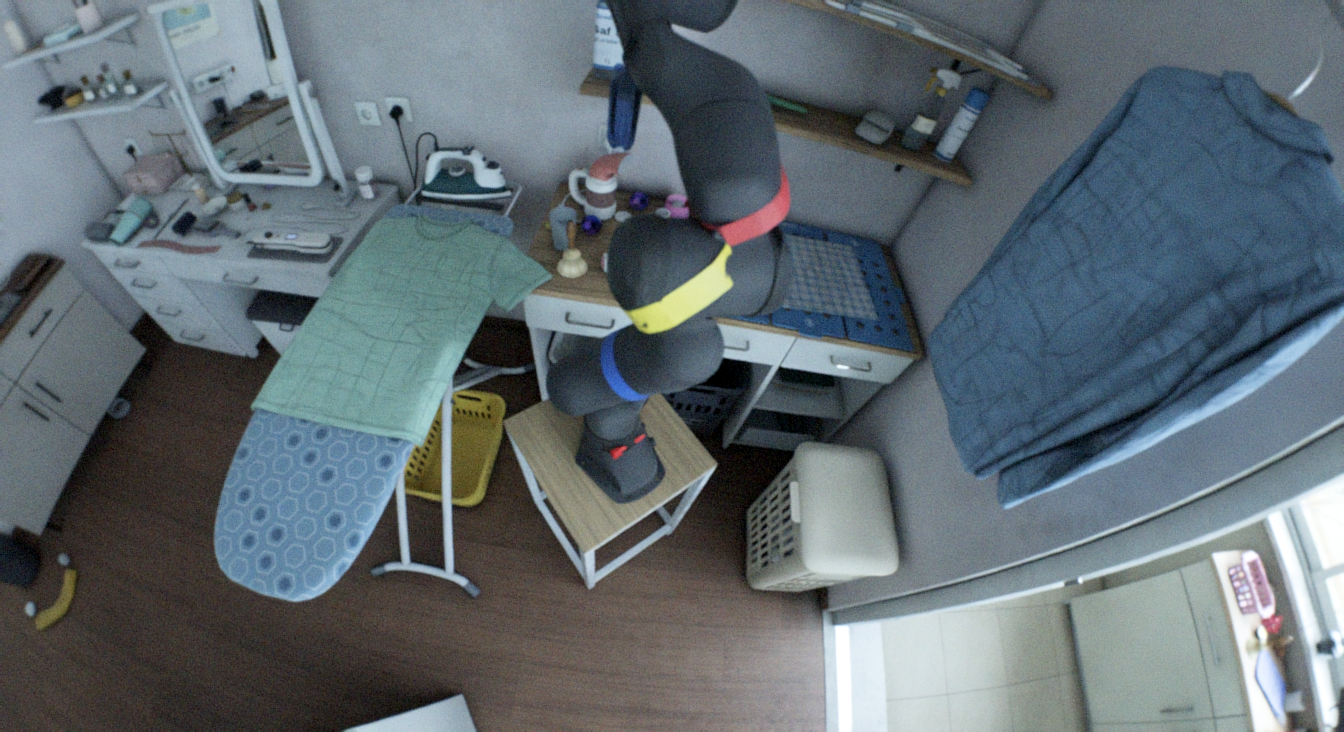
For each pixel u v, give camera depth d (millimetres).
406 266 1071
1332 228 221
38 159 896
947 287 1179
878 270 1403
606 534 917
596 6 875
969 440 782
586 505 945
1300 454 333
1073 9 710
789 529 1548
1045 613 1649
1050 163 821
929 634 1551
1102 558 624
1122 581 1654
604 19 891
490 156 1342
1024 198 902
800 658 1449
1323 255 231
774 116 1042
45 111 840
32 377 899
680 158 427
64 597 901
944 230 1216
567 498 947
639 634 1423
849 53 1017
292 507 695
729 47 1040
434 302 1020
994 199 1007
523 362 1974
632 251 415
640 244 412
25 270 887
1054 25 774
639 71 429
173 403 1492
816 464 1264
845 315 1241
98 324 1193
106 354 1249
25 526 837
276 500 694
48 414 975
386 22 972
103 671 844
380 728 664
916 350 1228
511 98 1180
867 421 1523
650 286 424
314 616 1224
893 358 1269
